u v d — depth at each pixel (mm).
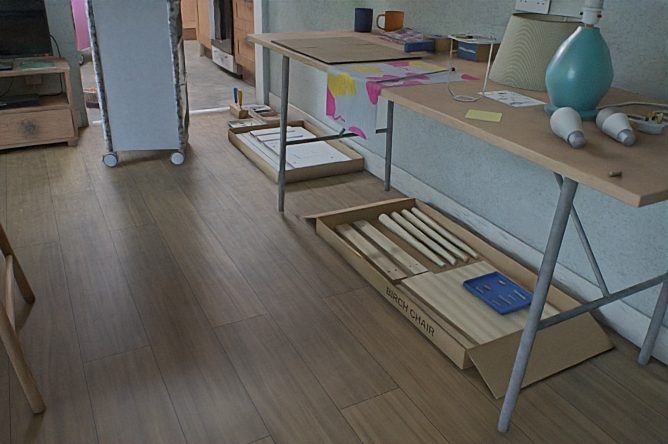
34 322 1715
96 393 1457
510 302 1852
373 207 2411
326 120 3321
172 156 2937
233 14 4594
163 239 2224
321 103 3337
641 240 1643
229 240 2236
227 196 2620
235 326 1738
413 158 2606
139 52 2677
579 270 1870
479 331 1679
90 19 2567
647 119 1192
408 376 1561
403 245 2239
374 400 1473
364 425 1394
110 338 1662
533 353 1606
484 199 2226
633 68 1563
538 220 1993
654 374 1594
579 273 1873
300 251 2176
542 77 1502
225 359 1598
